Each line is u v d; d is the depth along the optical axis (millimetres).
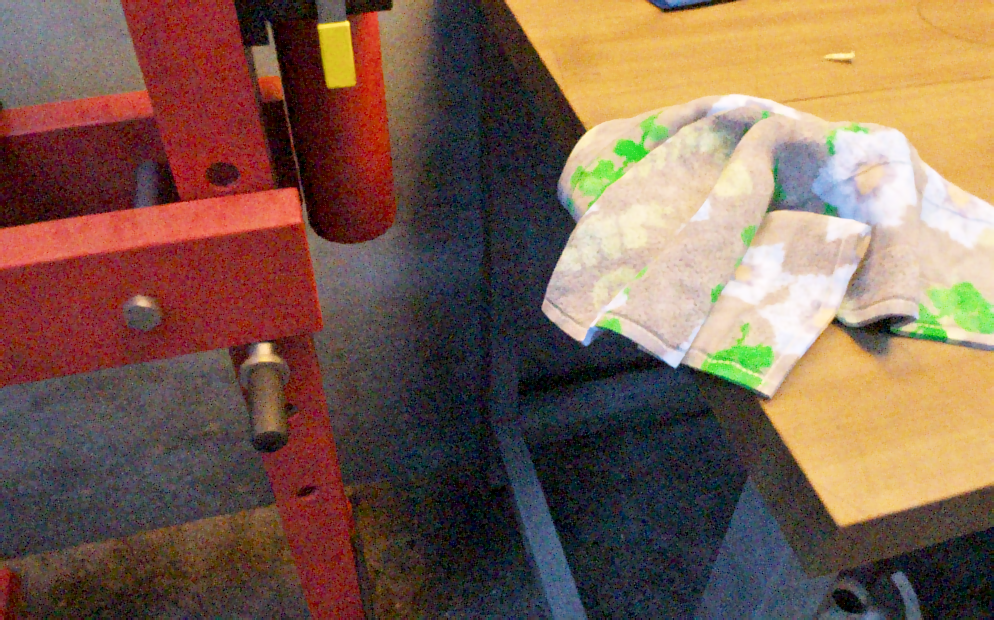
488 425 1231
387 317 1129
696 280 367
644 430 1466
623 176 423
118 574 1248
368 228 652
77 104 616
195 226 513
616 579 1259
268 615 1207
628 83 531
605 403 1263
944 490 310
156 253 507
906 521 312
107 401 1095
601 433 1460
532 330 1228
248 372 563
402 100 911
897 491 310
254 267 534
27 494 1173
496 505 1347
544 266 1144
